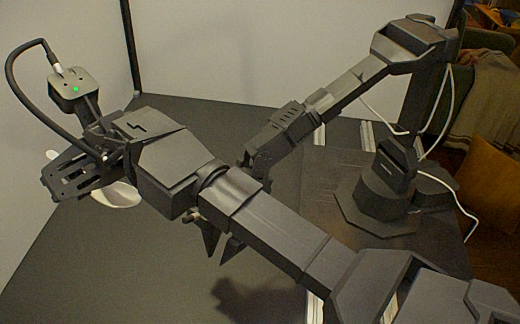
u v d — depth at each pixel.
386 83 1.099
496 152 1.763
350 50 1.047
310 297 0.690
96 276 0.726
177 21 1.059
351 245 0.778
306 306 0.696
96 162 0.432
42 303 0.672
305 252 0.279
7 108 0.648
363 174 0.825
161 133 0.335
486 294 0.241
